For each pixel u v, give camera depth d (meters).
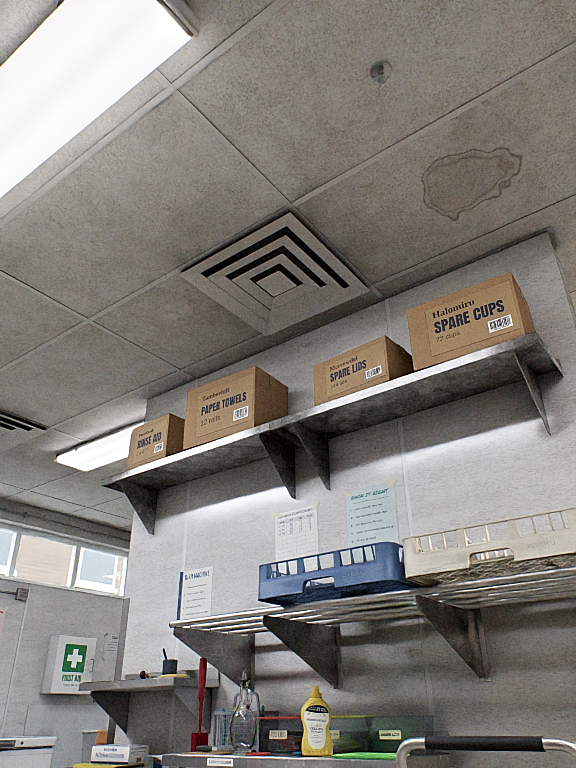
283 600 1.980
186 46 1.738
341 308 2.858
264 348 3.144
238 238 2.426
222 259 2.525
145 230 2.385
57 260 2.533
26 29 1.688
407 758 1.663
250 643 2.498
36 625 5.110
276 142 2.030
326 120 1.958
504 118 1.960
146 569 3.064
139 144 2.029
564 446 2.047
